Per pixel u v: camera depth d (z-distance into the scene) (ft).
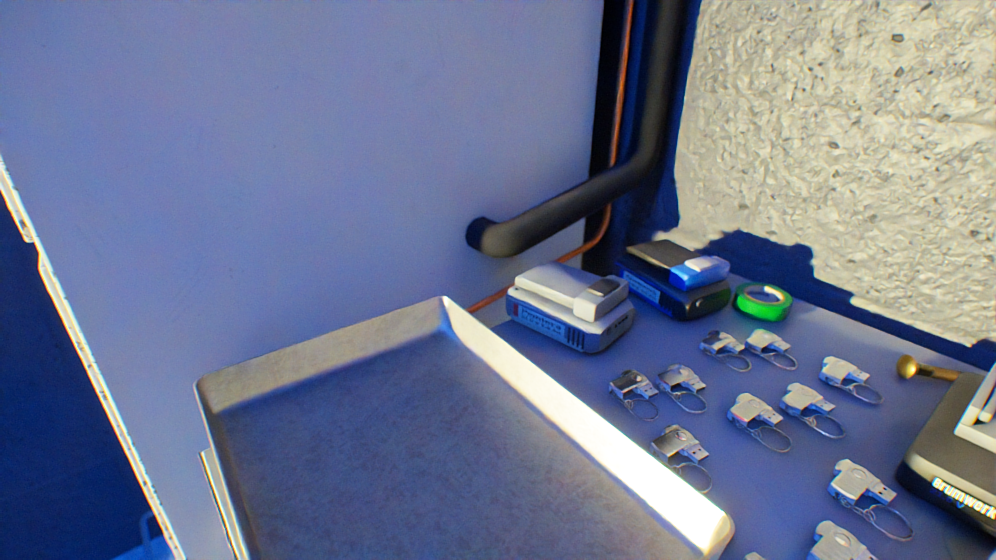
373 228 1.764
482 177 1.986
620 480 1.152
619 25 2.406
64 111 1.151
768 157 2.044
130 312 1.385
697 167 2.302
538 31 1.898
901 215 1.751
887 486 1.169
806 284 2.072
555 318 1.627
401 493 1.124
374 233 1.774
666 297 1.786
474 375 1.494
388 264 1.858
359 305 1.844
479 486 1.143
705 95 2.175
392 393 1.420
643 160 2.279
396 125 1.676
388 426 1.306
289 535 1.031
